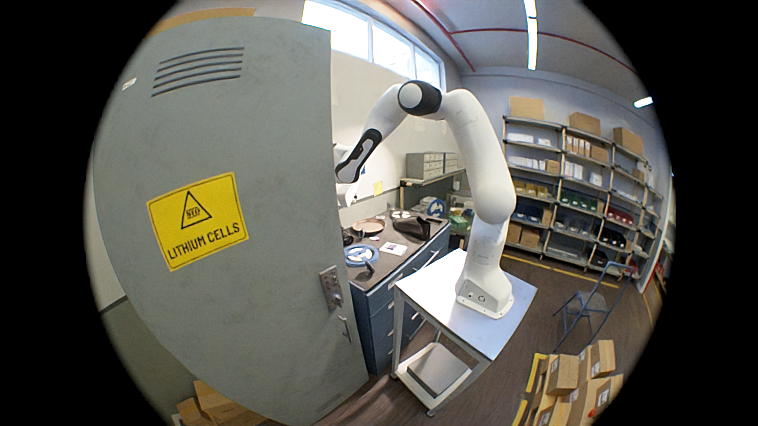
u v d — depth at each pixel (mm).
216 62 158
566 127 1295
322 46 315
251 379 323
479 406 650
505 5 494
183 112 152
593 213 1297
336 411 728
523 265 2034
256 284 346
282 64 268
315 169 416
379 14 881
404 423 644
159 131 122
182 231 203
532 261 2073
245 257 320
